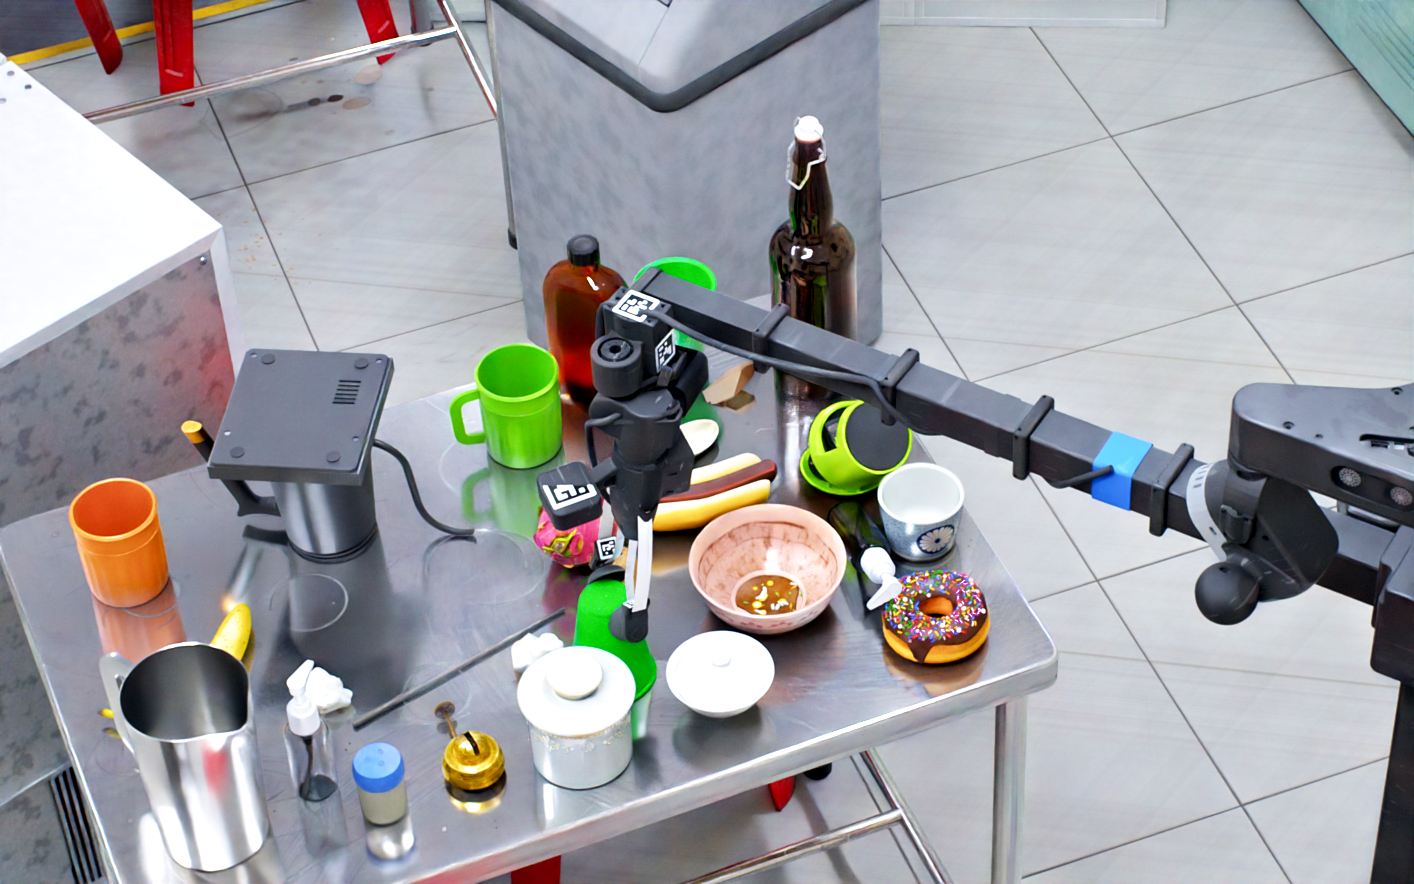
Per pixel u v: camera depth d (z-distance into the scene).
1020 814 3.378
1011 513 4.371
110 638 3.253
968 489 4.406
